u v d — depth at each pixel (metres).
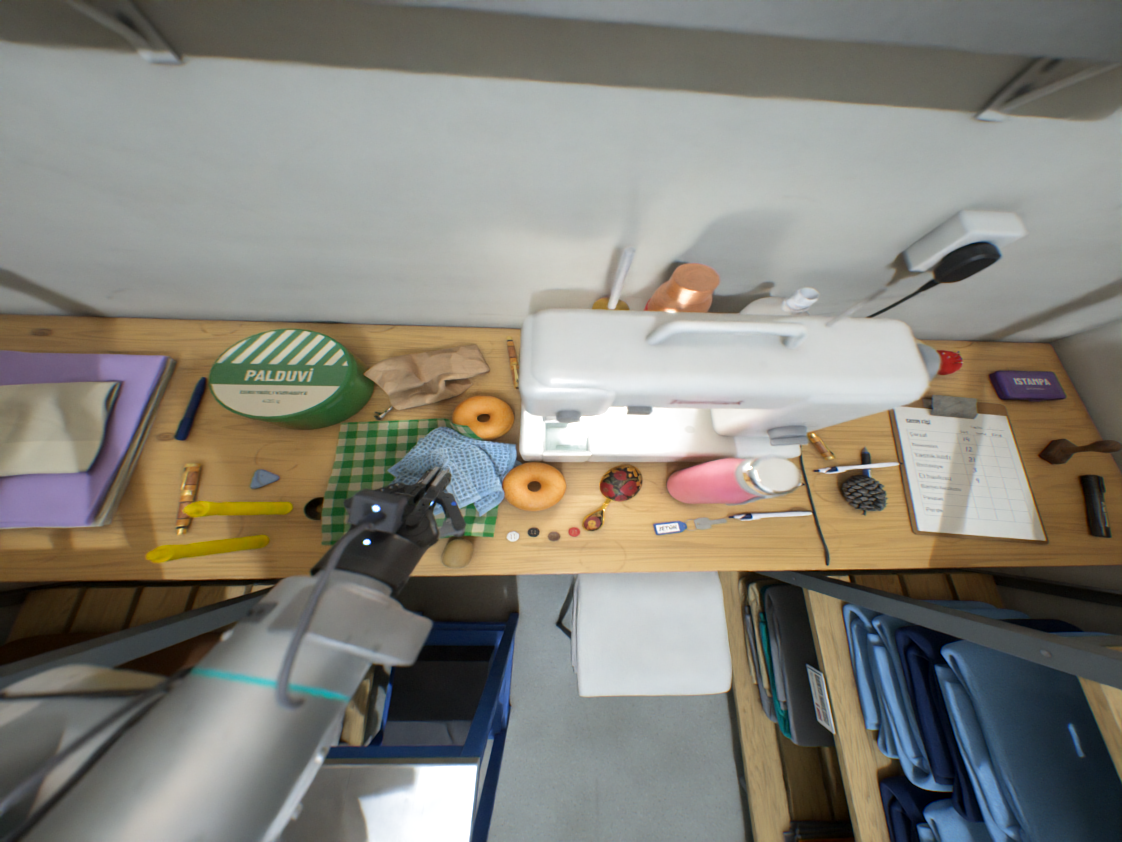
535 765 1.006
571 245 0.428
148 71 0.256
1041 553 0.543
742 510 0.536
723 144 0.309
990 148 0.313
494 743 0.869
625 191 0.355
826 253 0.443
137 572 0.459
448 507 0.365
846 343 0.317
